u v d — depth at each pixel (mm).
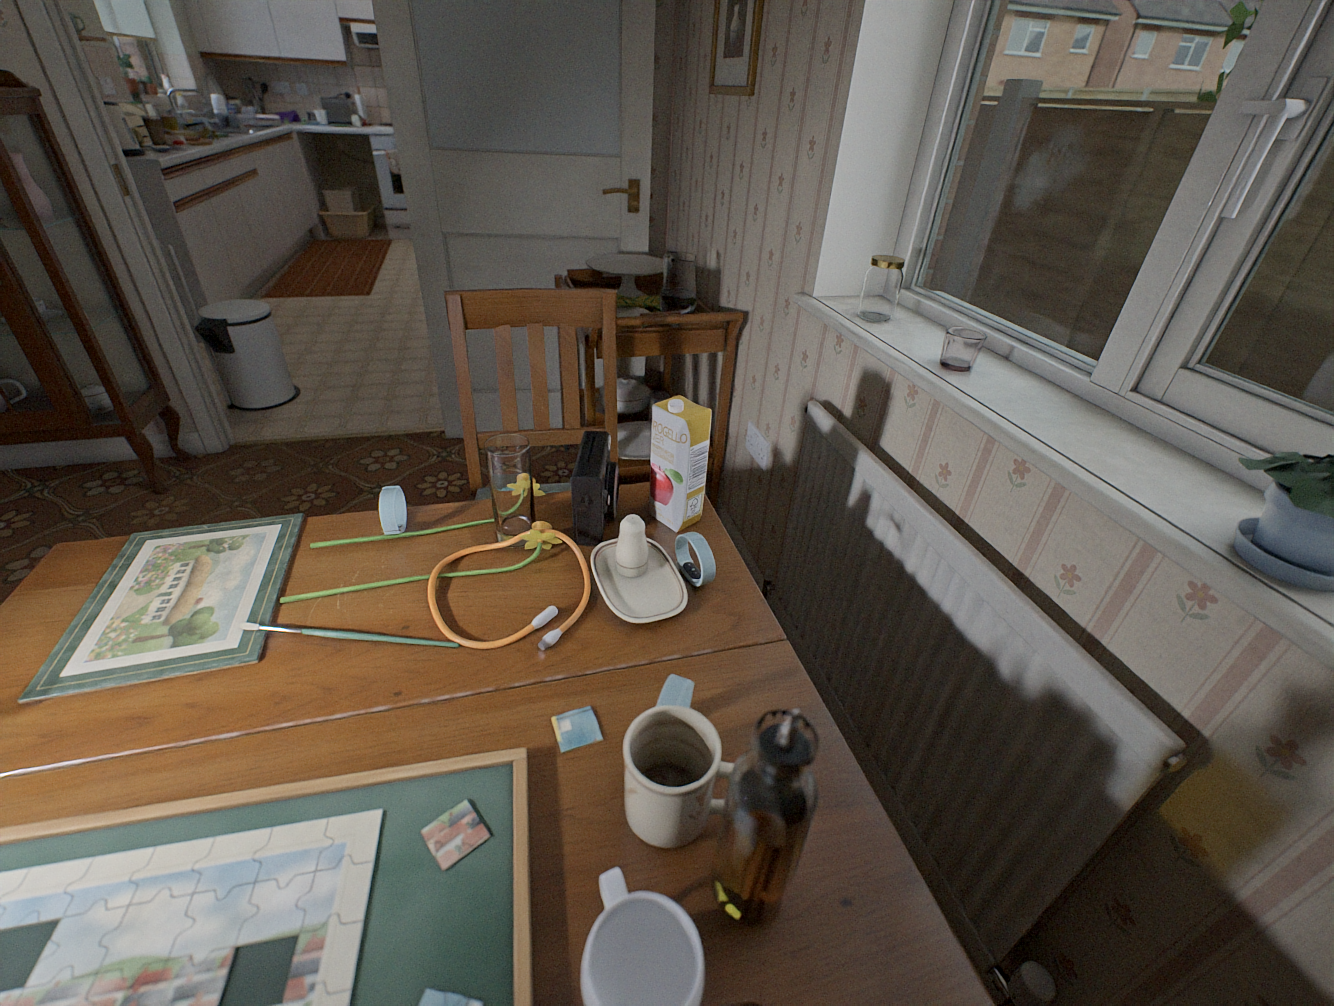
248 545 838
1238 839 639
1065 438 833
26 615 721
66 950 445
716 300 1976
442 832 527
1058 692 770
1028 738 824
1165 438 842
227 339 2542
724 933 482
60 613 726
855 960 471
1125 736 685
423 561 835
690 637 742
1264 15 691
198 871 492
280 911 472
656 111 2193
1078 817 759
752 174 1616
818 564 1364
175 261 2403
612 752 609
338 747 599
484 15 1860
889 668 1129
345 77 5483
